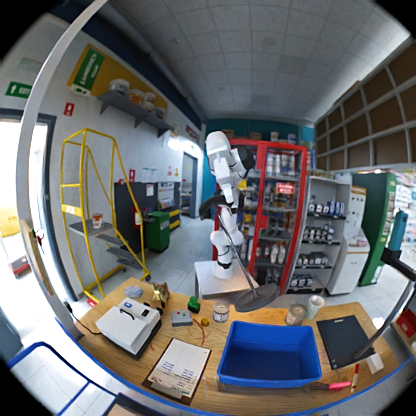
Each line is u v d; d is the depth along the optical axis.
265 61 1.991
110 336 0.287
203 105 4.450
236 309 0.317
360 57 0.764
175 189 3.810
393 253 0.226
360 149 1.965
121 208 2.004
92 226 1.130
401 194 3.745
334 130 2.871
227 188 0.377
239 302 0.352
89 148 1.195
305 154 1.372
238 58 2.032
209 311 0.595
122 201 2.013
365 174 1.709
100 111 1.241
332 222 1.720
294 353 0.329
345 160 2.500
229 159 0.439
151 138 2.478
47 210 0.822
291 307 0.513
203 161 5.924
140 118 1.905
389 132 1.020
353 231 1.593
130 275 1.913
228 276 1.124
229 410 0.142
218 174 0.350
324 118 3.321
